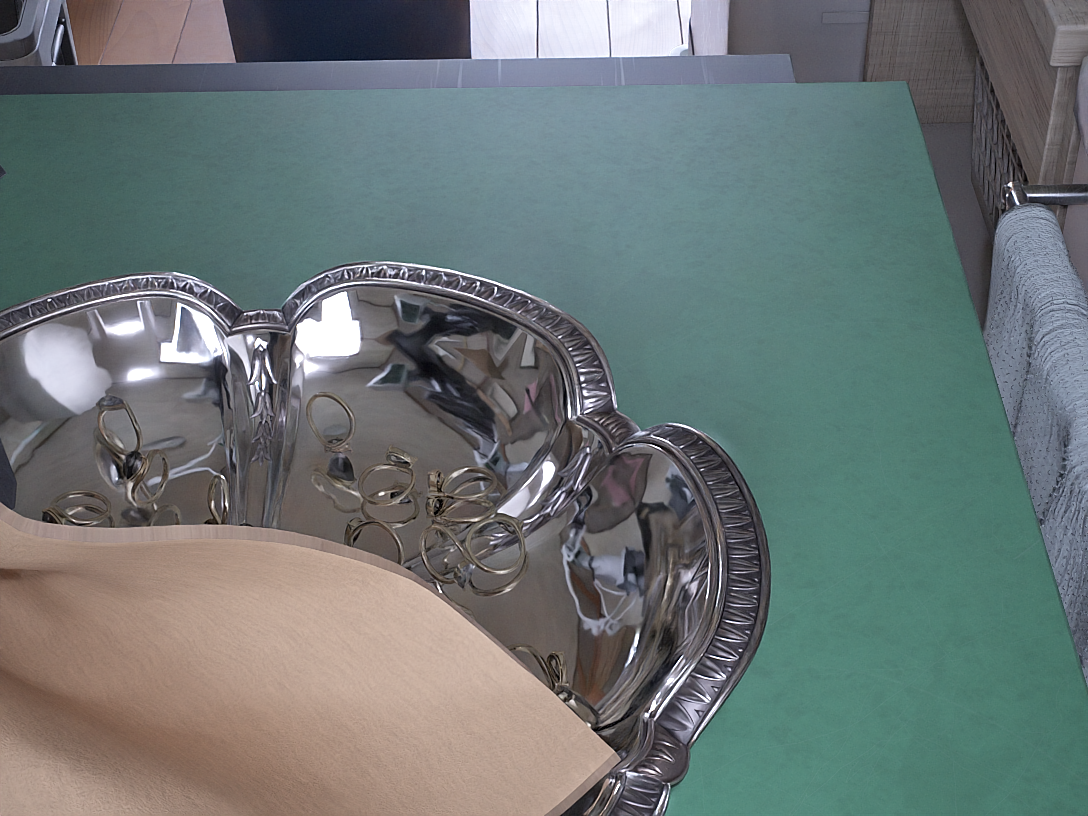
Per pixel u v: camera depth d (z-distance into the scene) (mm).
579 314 704
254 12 2365
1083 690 554
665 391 667
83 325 641
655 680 527
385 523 583
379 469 628
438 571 597
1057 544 842
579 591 583
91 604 550
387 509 620
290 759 512
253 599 526
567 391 613
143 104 832
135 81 854
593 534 594
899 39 1734
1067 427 844
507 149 797
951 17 1719
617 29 2681
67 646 555
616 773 494
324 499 624
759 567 538
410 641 518
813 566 597
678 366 678
